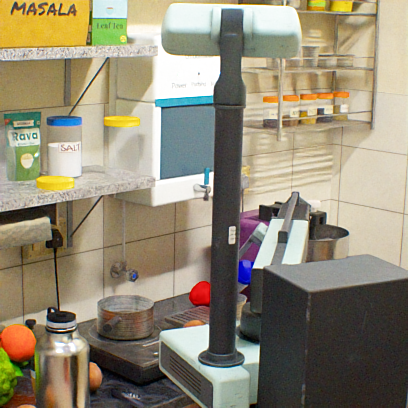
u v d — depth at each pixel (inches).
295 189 132.92
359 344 62.48
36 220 90.13
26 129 93.48
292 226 84.68
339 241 107.99
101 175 98.07
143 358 90.13
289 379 62.76
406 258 131.18
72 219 103.60
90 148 104.03
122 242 108.14
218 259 65.47
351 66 129.24
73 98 101.57
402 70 127.95
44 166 99.72
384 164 131.84
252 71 117.47
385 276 63.23
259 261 72.47
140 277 113.10
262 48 64.30
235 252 65.56
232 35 61.97
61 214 102.53
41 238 90.43
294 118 117.66
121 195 105.27
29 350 90.64
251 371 67.68
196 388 67.58
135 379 88.81
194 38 63.62
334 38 133.59
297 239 79.83
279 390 64.15
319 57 119.51
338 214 138.97
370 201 134.45
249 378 65.39
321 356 61.24
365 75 132.57
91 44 93.79
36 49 84.15
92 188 91.89
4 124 95.01
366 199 134.92
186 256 118.49
